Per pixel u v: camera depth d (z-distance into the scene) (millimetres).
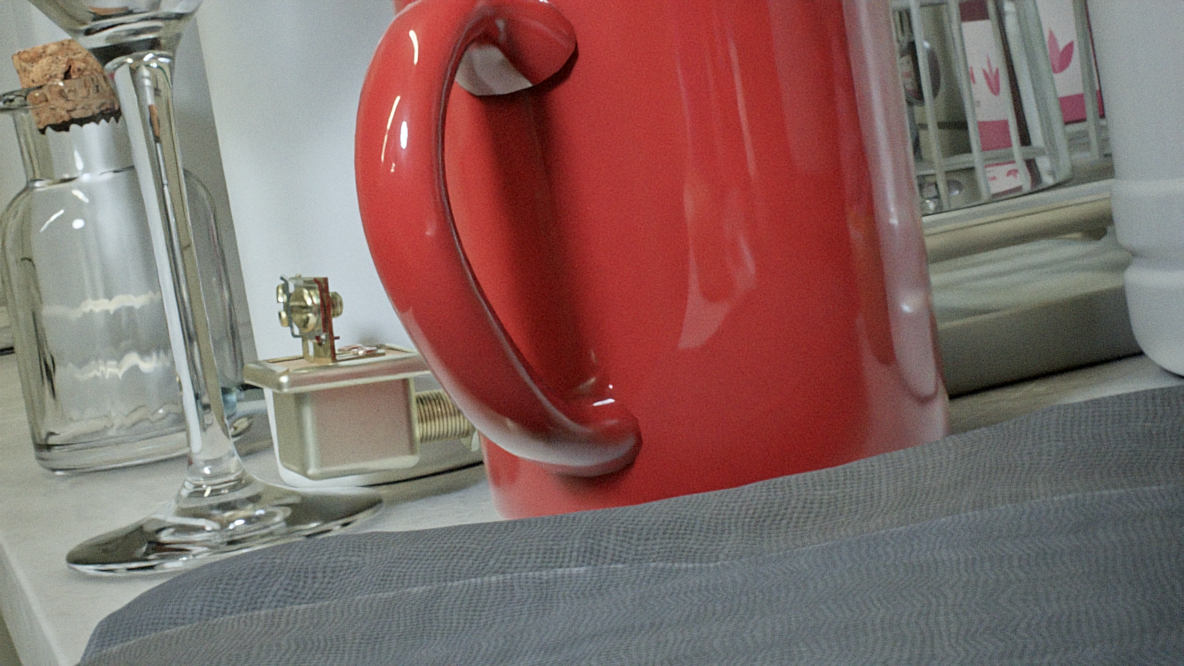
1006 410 435
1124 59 421
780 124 367
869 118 377
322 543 352
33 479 593
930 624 261
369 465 441
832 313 370
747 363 367
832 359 370
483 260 383
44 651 405
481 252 383
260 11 478
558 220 371
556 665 280
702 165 365
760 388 367
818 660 256
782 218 367
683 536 336
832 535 329
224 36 484
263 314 490
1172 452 325
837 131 372
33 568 455
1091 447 330
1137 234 424
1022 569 280
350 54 476
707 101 364
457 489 459
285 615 332
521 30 361
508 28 360
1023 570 279
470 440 455
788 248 368
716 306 366
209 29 489
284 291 453
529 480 384
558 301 373
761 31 366
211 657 319
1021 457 333
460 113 380
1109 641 243
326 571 345
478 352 348
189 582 351
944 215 541
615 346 370
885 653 253
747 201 366
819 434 369
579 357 373
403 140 341
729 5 364
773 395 367
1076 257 638
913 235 386
